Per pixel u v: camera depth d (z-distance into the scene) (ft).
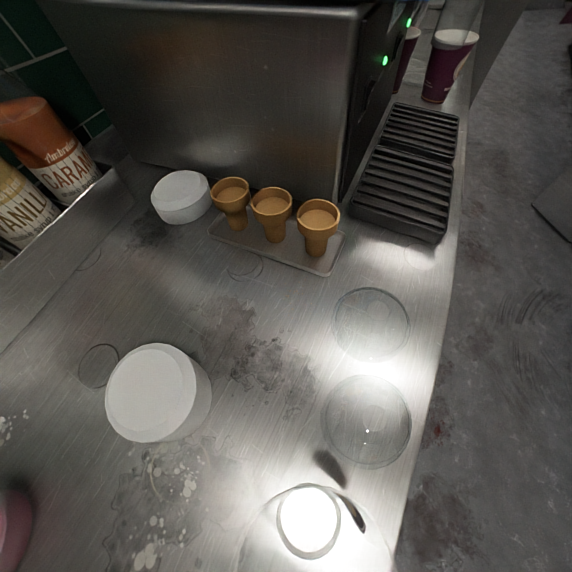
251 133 1.156
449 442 3.254
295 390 0.996
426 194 1.468
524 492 2.935
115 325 1.165
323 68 0.808
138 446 0.911
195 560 0.742
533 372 3.611
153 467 0.875
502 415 3.360
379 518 0.771
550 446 3.146
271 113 1.031
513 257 4.655
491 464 3.089
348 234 1.354
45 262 1.170
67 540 0.783
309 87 0.881
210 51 0.902
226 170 1.426
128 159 1.828
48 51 1.274
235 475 0.857
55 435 0.937
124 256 1.365
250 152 1.253
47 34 1.254
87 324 1.174
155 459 0.888
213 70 0.962
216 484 0.844
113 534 0.782
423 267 1.236
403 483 0.815
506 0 4.312
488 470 3.060
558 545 2.727
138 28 0.931
